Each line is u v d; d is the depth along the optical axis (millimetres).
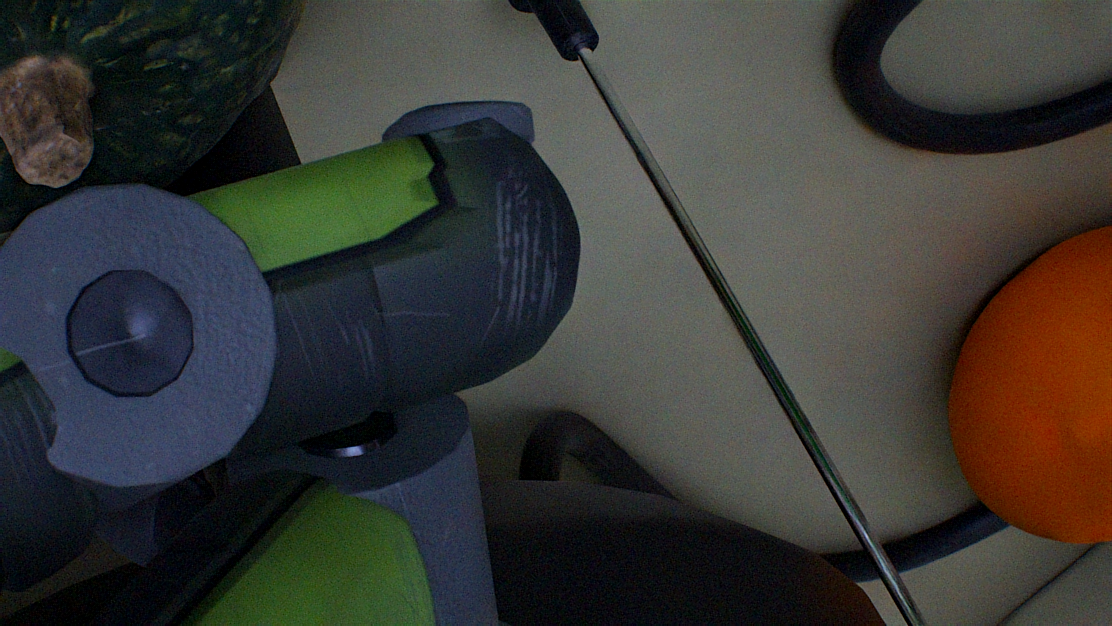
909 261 476
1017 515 492
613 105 334
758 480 517
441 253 149
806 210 449
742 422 497
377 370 149
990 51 435
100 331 140
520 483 324
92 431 139
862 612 344
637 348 461
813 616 325
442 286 149
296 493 157
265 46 288
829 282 470
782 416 501
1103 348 466
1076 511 486
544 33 383
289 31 293
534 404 461
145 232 142
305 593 150
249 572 151
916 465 541
